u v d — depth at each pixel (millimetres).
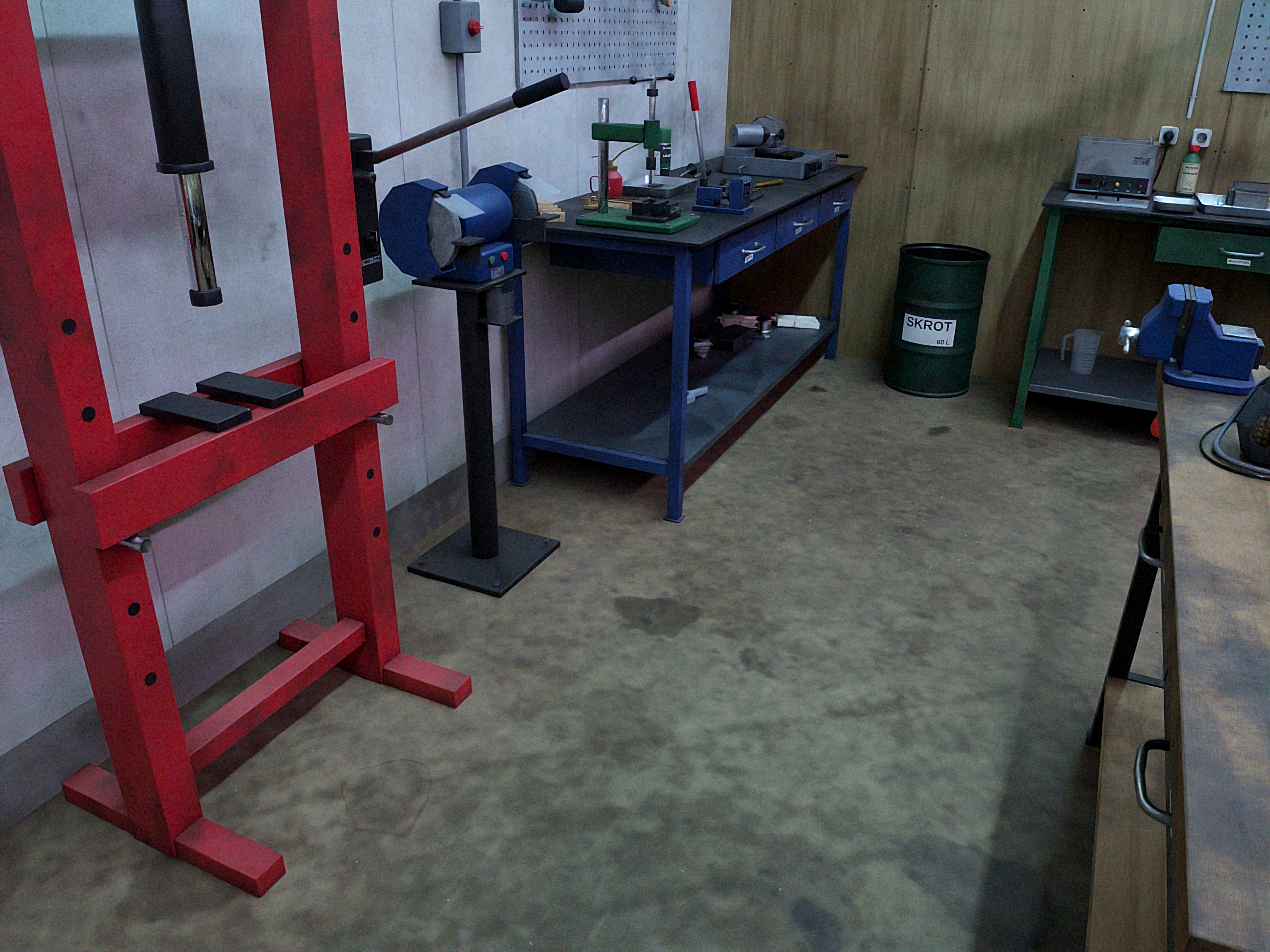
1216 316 4002
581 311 3659
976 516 3209
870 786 2052
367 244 1994
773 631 2579
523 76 2977
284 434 1814
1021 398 3890
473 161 2861
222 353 2156
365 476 2131
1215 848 720
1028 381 3853
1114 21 3771
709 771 2088
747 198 3187
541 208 3080
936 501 3307
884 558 2945
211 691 2303
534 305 3340
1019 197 4165
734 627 2594
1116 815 1719
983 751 2156
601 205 2998
